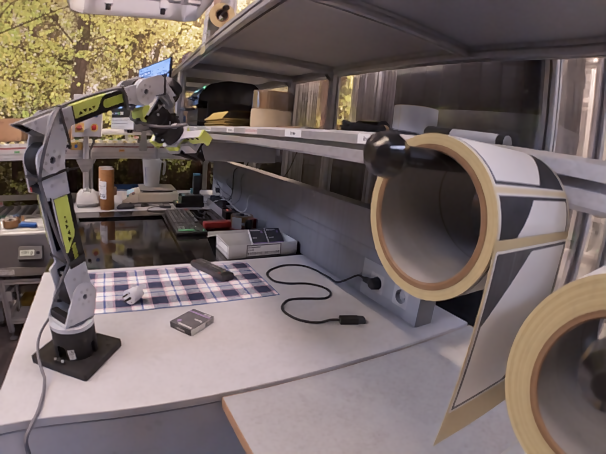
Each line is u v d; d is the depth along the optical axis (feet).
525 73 2.995
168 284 3.309
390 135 0.547
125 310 2.711
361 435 1.761
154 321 2.631
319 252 4.269
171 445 1.889
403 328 2.932
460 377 0.588
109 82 9.100
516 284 0.601
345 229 3.800
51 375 1.770
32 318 2.301
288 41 3.644
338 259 3.931
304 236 4.568
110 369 1.972
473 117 3.590
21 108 7.971
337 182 5.926
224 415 2.024
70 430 1.546
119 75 9.188
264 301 3.215
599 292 0.403
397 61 3.831
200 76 6.432
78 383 1.772
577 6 1.622
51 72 8.149
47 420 1.462
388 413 1.946
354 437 1.744
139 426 1.755
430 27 2.627
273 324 2.828
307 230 4.497
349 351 2.538
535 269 0.633
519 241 0.567
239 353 2.381
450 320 3.120
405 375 2.332
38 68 7.923
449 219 0.884
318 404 1.996
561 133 3.289
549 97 2.664
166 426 1.842
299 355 2.437
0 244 5.946
